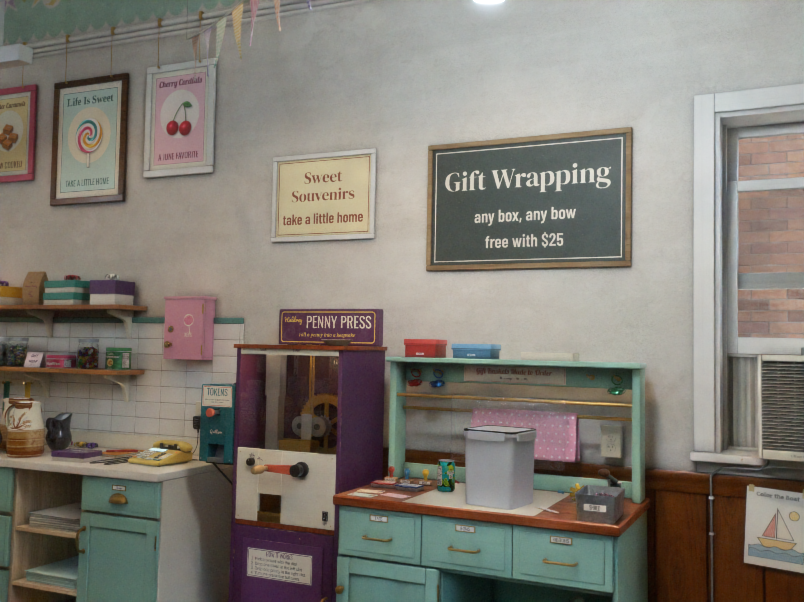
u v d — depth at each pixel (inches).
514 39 139.90
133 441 167.88
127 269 172.24
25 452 154.55
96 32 178.35
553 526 107.65
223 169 163.57
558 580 107.41
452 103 143.93
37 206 183.97
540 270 135.59
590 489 114.12
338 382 129.31
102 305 164.01
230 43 164.66
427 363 138.56
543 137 136.09
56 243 180.96
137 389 168.80
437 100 145.15
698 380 123.79
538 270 135.73
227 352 160.15
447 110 144.24
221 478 152.90
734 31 125.45
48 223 182.29
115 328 172.21
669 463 125.51
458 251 141.47
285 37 159.29
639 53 131.10
